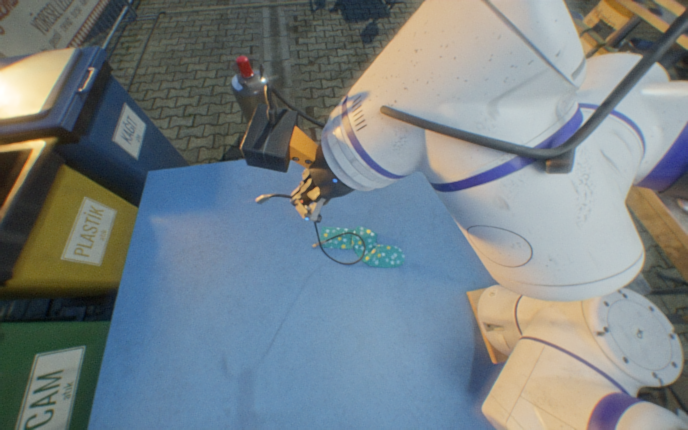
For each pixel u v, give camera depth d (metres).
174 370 0.544
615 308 0.350
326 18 2.696
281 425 0.502
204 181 0.790
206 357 0.558
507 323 0.515
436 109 0.121
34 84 0.752
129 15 2.694
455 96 0.113
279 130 0.215
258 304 0.616
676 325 1.238
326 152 0.204
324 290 0.635
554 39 0.083
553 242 0.127
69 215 0.751
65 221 0.736
